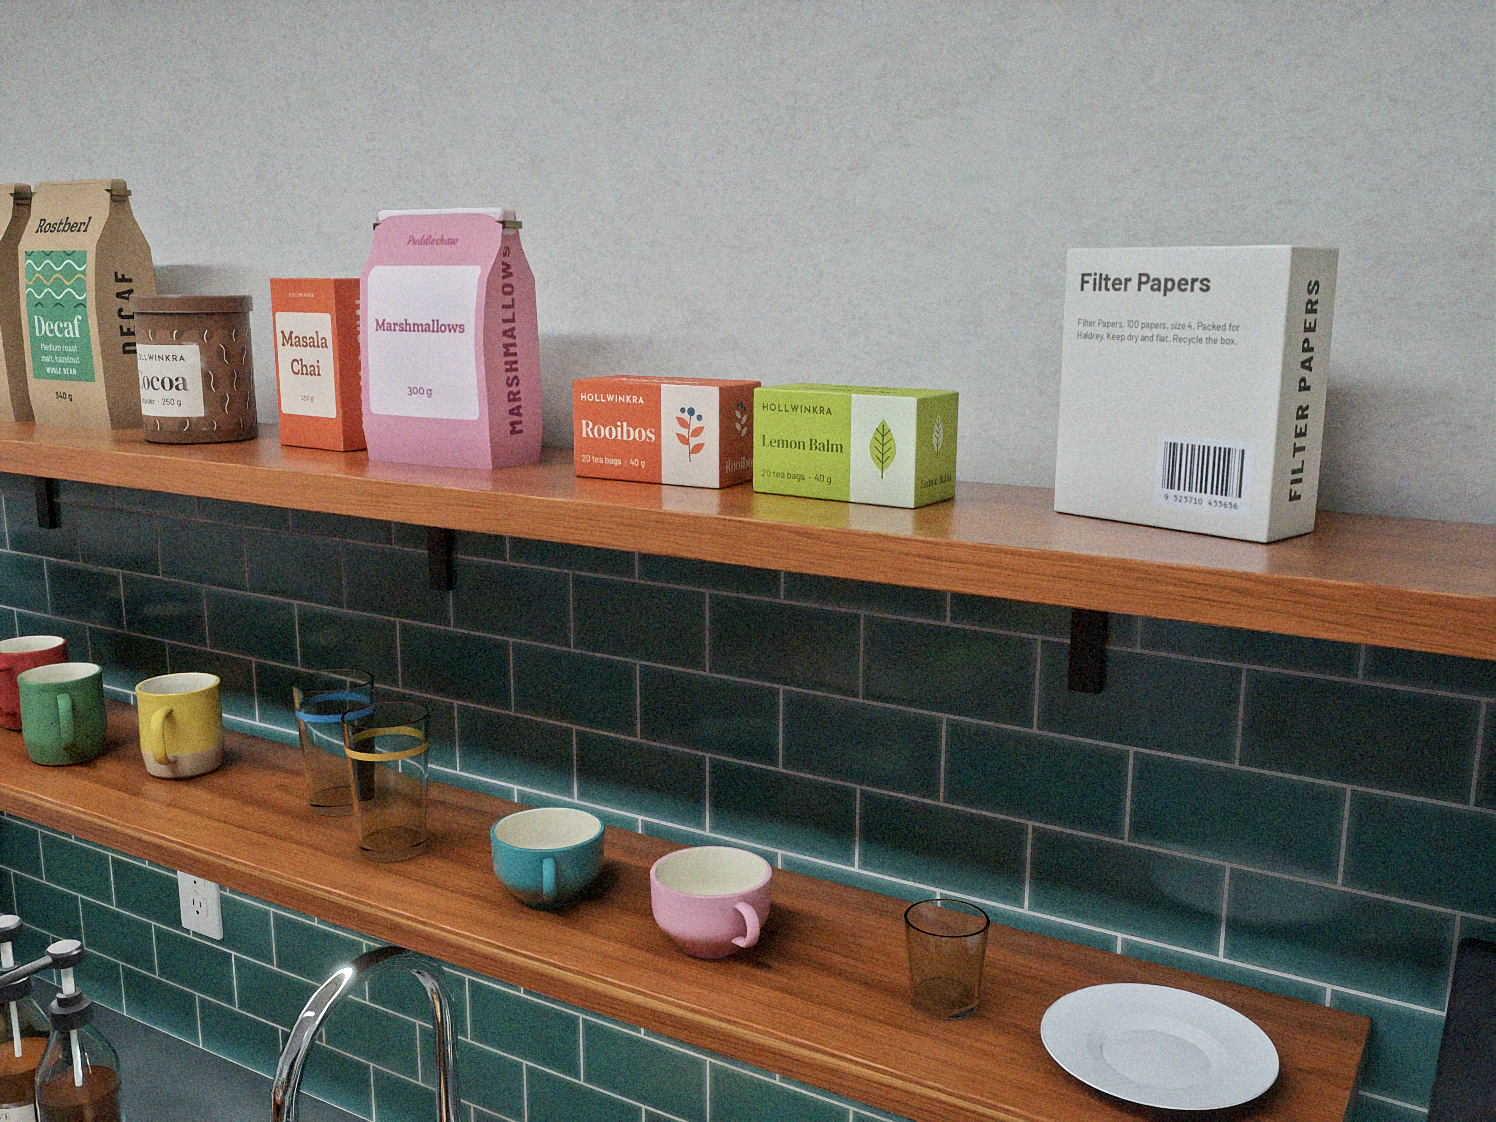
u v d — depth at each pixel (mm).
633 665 1243
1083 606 769
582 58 1168
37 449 1256
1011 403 1026
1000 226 1006
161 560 1571
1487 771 894
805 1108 1230
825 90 1059
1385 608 688
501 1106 1436
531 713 1318
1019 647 1047
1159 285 823
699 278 1147
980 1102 861
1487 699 886
